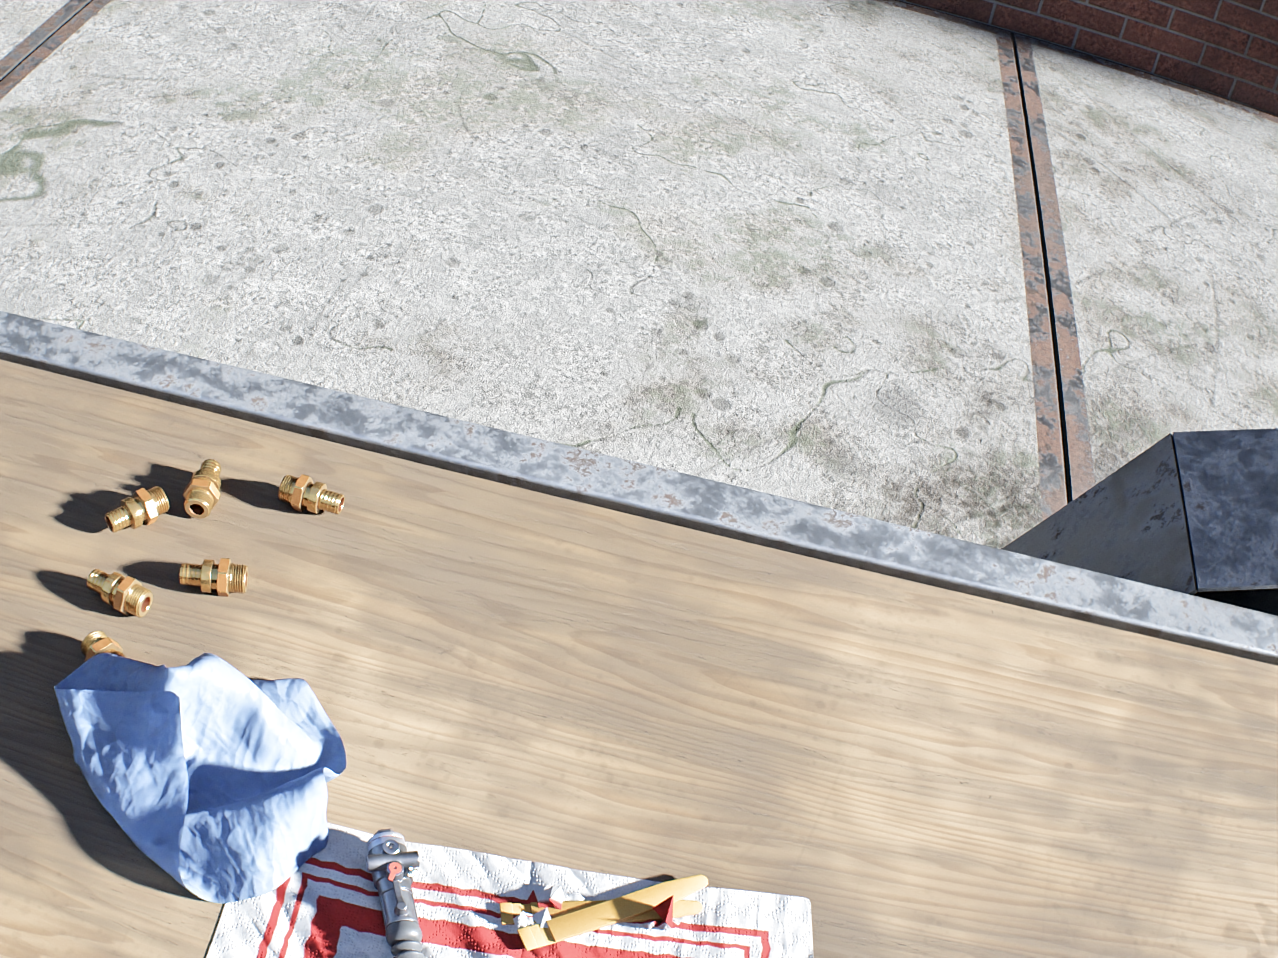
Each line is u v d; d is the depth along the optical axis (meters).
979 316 2.336
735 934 0.857
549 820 0.904
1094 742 1.009
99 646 0.919
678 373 2.105
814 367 2.163
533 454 1.139
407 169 2.418
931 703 1.019
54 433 1.096
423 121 2.547
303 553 1.043
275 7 2.835
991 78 3.066
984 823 0.944
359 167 2.404
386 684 0.966
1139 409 2.215
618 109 2.677
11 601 0.965
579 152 2.536
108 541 1.022
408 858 0.831
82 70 2.558
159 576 1.005
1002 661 1.059
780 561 1.106
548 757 0.941
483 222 2.327
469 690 0.973
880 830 0.930
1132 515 1.258
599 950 0.837
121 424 1.114
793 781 0.952
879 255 2.427
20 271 2.077
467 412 1.977
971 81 3.033
